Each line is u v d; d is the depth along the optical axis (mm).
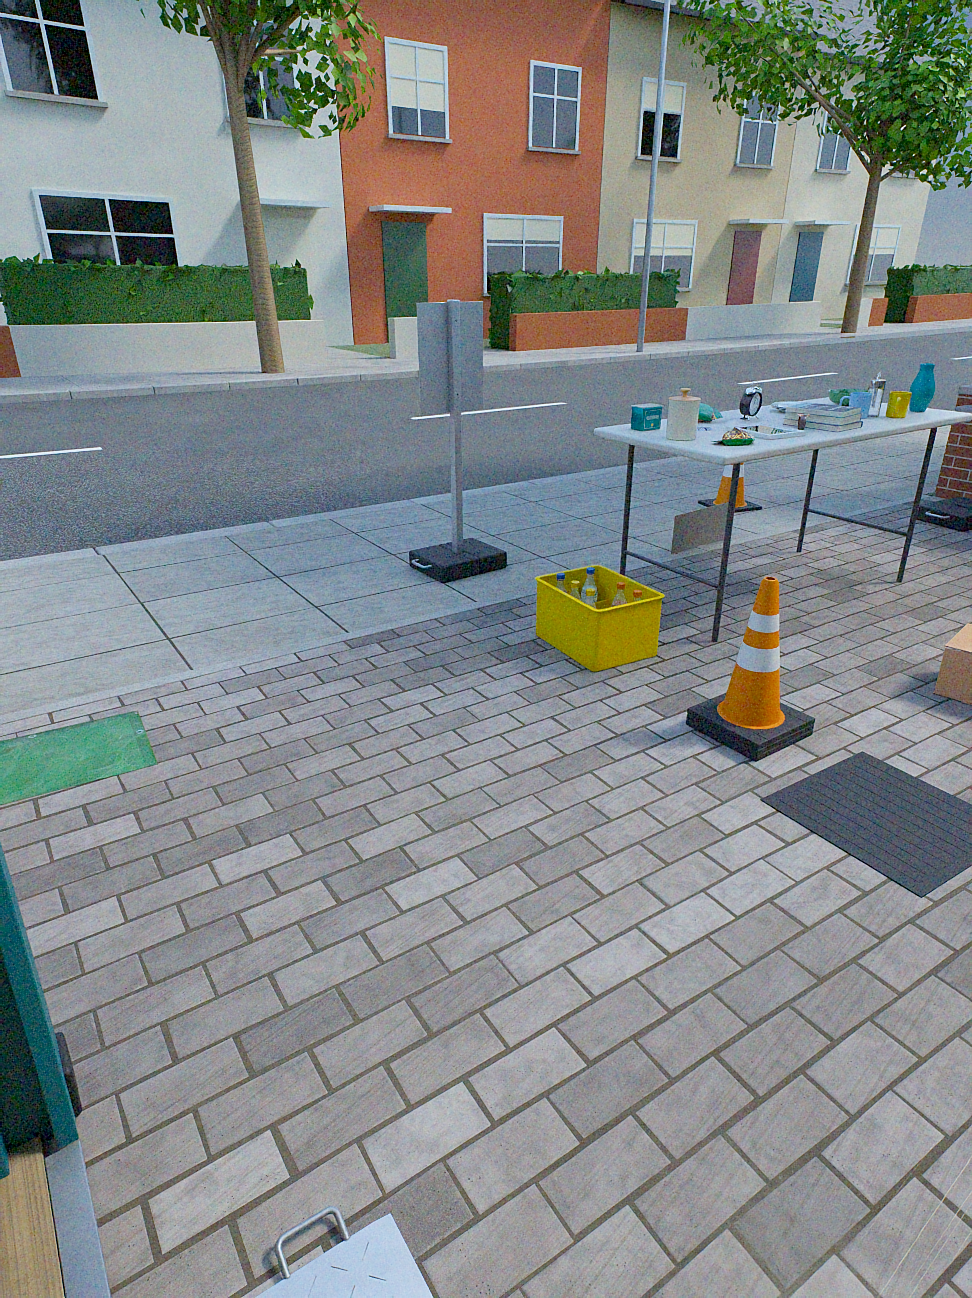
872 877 1961
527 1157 1347
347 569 3975
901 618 3404
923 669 2975
